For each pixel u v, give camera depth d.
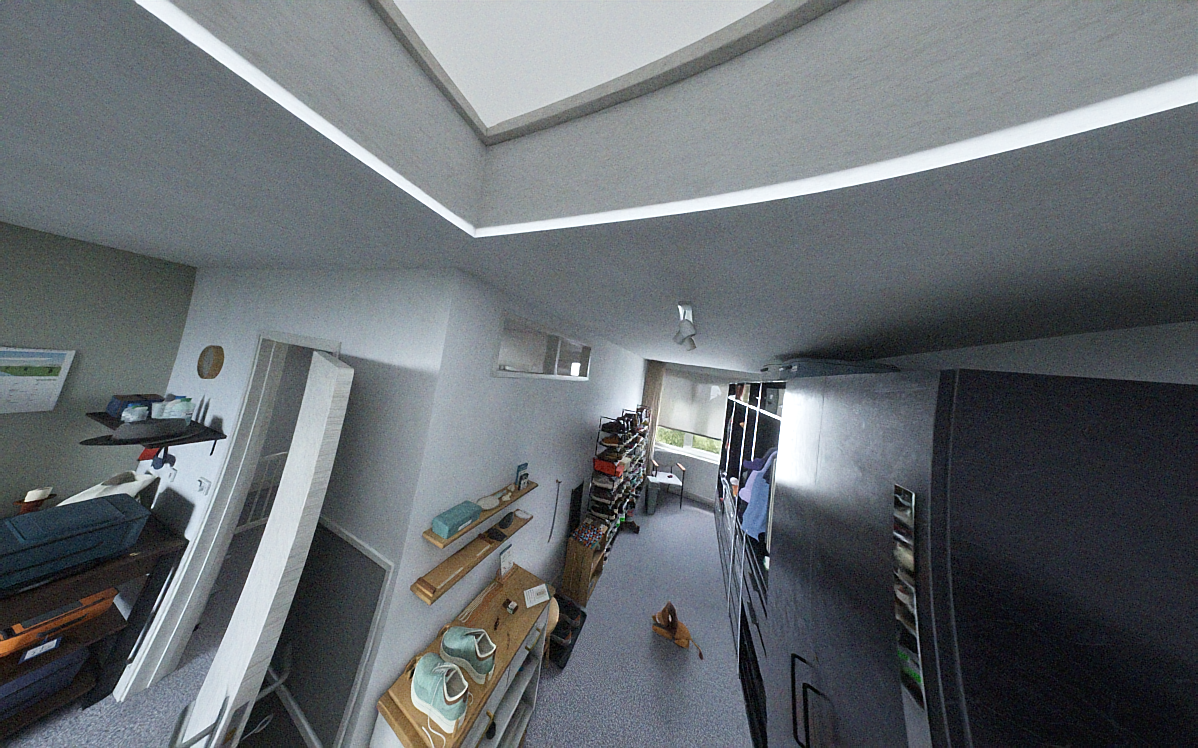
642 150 0.604
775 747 1.365
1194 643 0.519
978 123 0.404
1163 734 0.527
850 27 0.473
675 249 0.706
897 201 0.472
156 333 2.323
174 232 1.427
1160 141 0.394
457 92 0.708
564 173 0.693
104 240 1.973
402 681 1.162
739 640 2.117
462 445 1.297
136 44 0.458
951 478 0.593
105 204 1.220
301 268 1.707
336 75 0.533
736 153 0.520
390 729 1.097
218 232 1.276
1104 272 0.659
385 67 0.595
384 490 1.202
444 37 0.648
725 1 0.527
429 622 1.285
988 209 0.486
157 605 1.879
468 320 1.234
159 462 2.107
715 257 0.719
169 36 0.429
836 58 0.474
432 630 1.309
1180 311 0.824
